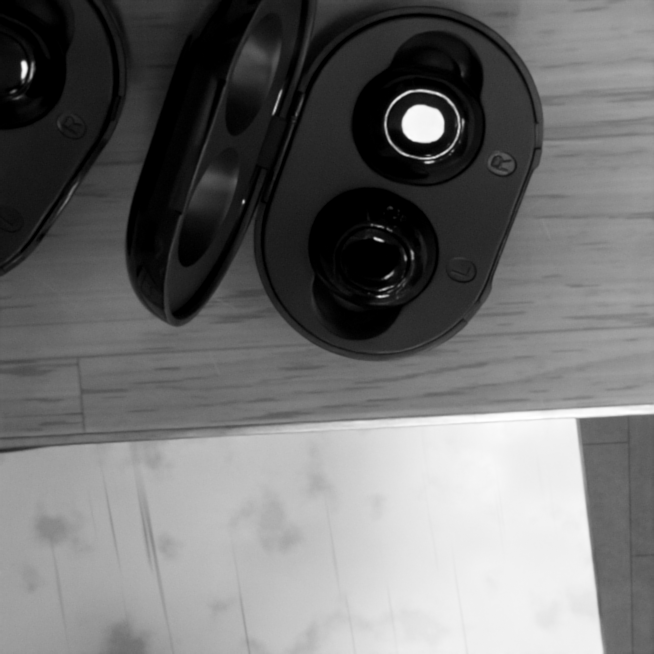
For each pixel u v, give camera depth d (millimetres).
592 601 539
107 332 346
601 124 337
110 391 348
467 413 353
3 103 306
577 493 531
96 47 311
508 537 534
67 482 530
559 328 346
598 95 336
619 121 337
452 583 537
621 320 345
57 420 350
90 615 540
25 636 541
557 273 343
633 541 1258
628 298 344
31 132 315
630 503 1252
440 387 348
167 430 353
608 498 1251
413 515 533
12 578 537
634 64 335
